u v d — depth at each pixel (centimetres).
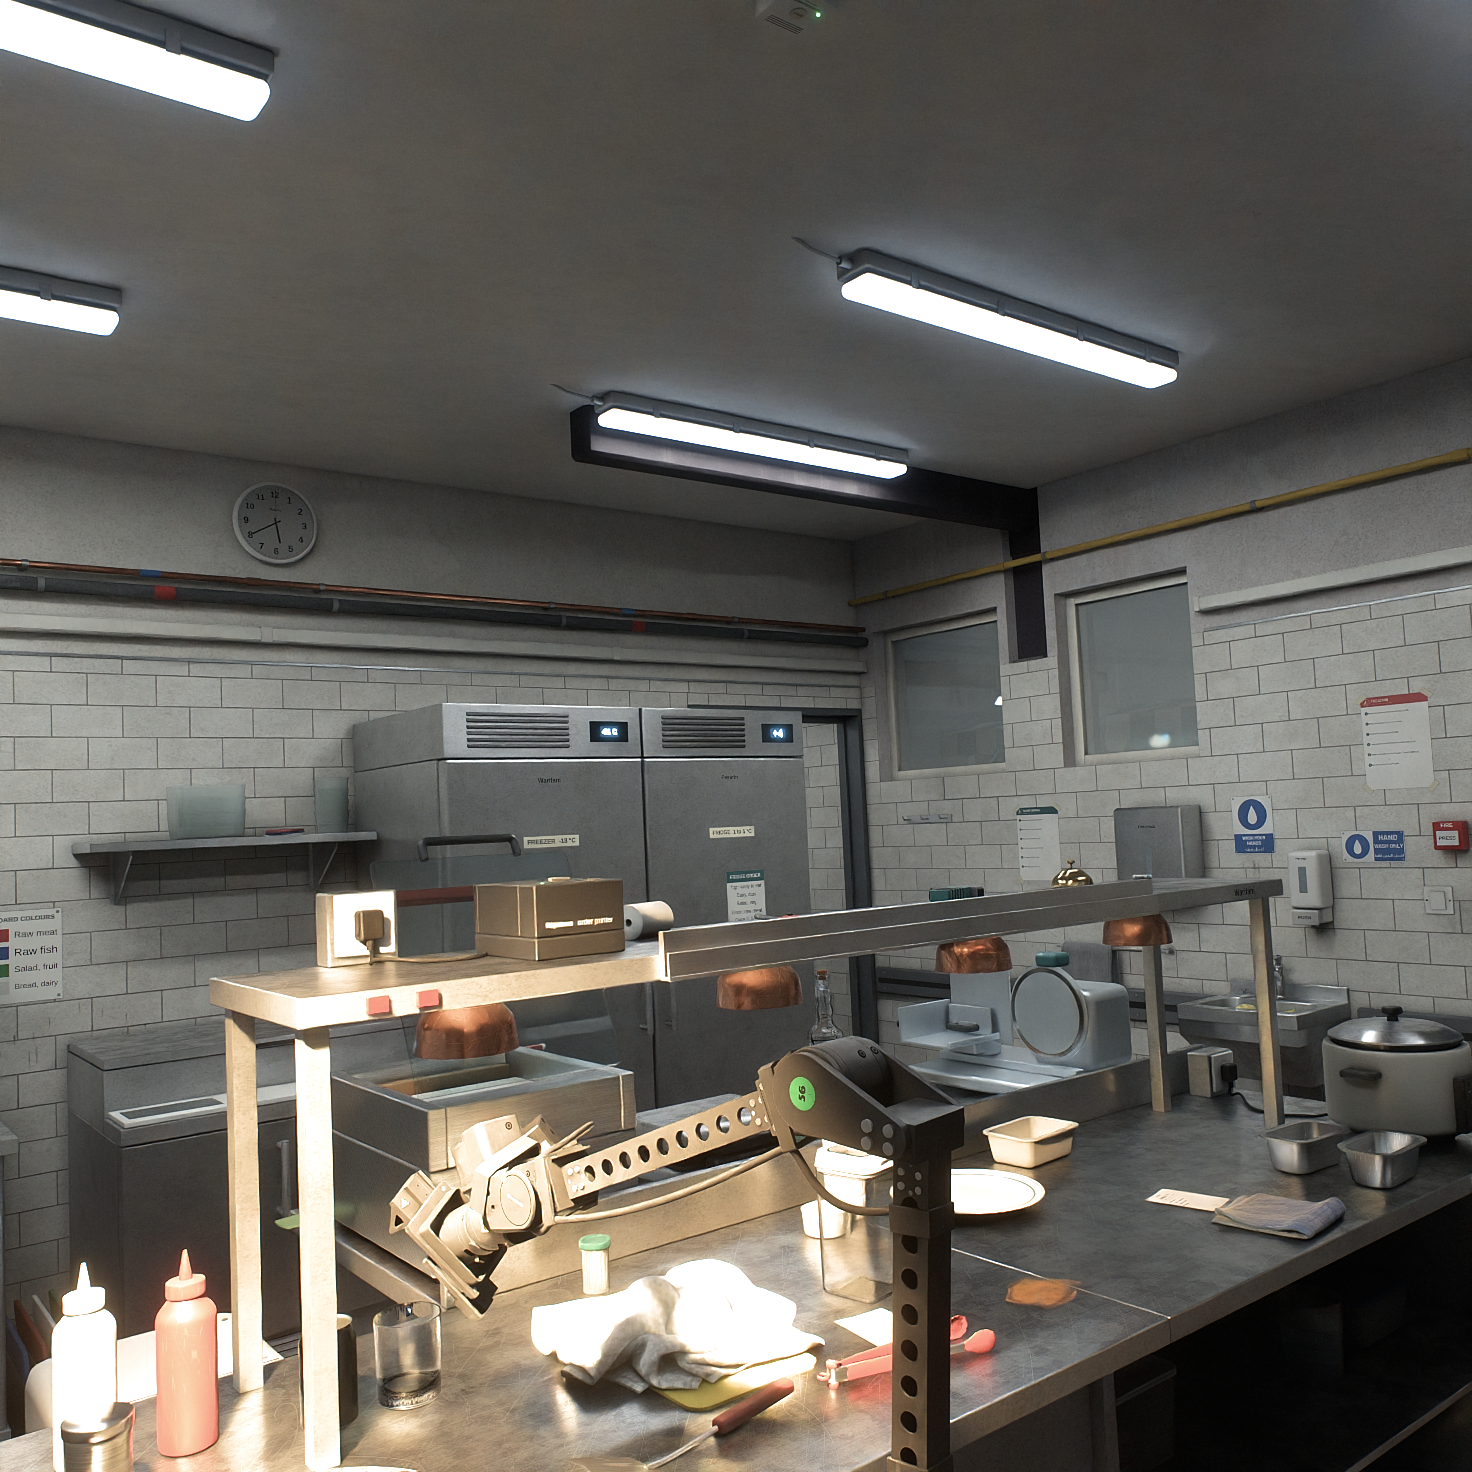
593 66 218.2
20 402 366.4
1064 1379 156.2
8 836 377.5
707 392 385.3
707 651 544.1
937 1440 96.1
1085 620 520.9
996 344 357.0
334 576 445.5
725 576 553.3
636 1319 161.0
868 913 191.0
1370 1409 221.6
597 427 392.2
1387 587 405.5
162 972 400.7
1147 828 459.7
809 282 310.0
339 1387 148.0
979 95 232.6
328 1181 142.0
